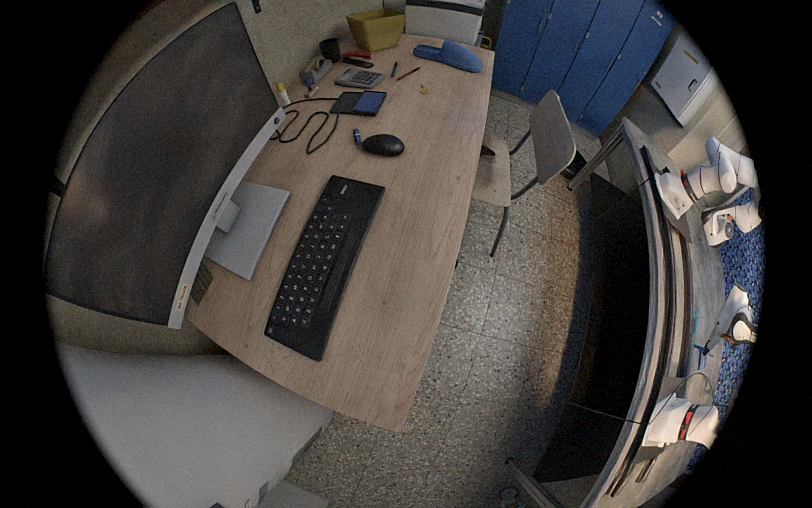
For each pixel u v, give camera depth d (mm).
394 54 702
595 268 957
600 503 208
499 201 812
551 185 1382
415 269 441
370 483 837
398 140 505
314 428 639
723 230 249
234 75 259
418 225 468
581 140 1564
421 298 425
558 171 547
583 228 1286
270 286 429
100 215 107
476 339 1094
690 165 601
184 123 214
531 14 801
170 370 269
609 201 1090
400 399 368
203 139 269
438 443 924
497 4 1030
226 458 224
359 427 953
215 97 249
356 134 528
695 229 504
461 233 464
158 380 213
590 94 1155
